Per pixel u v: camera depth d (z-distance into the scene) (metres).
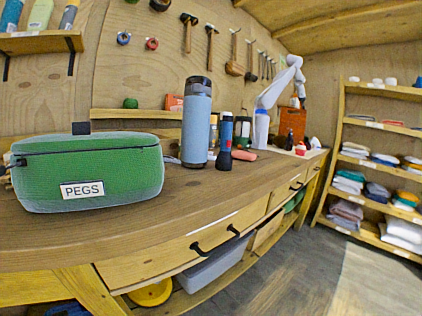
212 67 0.783
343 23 0.665
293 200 1.314
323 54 1.242
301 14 0.778
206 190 0.285
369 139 0.991
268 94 0.745
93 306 0.147
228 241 0.287
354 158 0.933
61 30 0.247
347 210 1.011
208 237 0.301
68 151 0.146
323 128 1.437
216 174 0.379
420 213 0.377
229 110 0.988
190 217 0.205
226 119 0.387
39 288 0.088
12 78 0.246
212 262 0.522
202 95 0.358
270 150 0.816
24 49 0.222
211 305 0.606
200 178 0.345
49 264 0.087
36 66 0.308
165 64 0.654
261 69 1.124
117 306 0.180
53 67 0.361
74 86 0.445
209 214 0.229
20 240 0.075
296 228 1.255
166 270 0.248
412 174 0.455
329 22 0.738
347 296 0.430
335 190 1.089
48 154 0.129
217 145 0.859
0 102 0.232
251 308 0.568
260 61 1.097
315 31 0.936
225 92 0.931
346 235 1.032
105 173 0.173
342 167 1.275
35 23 0.178
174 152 0.469
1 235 0.062
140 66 0.586
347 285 0.511
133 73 0.576
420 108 0.441
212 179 0.344
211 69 0.779
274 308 0.540
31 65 0.290
